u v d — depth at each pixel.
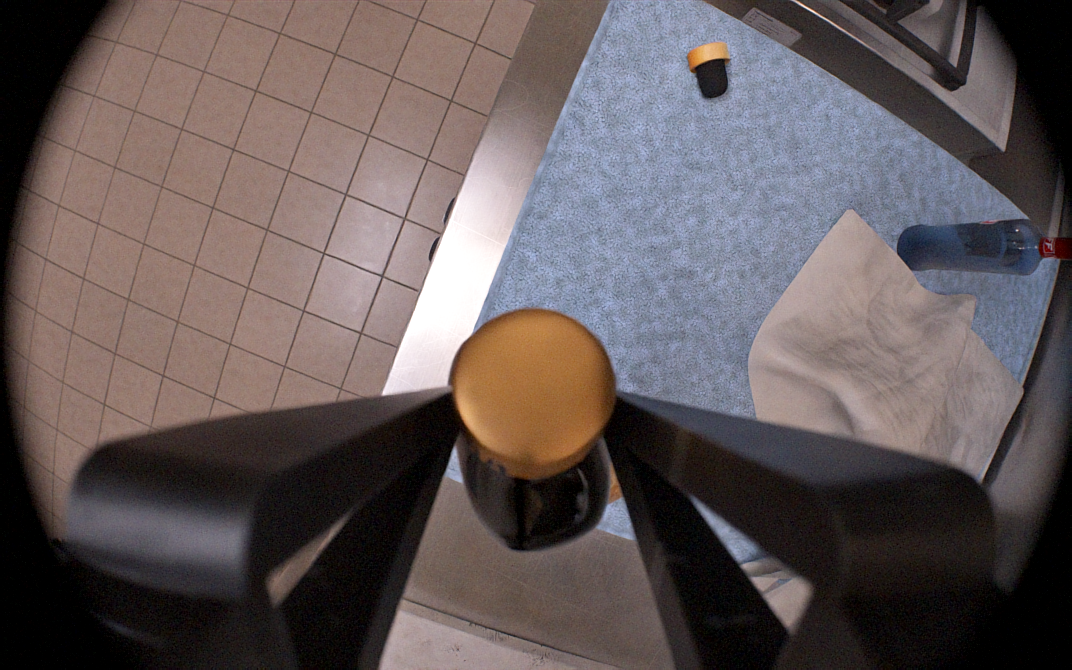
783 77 0.355
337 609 0.064
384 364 1.158
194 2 1.002
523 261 0.358
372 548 0.073
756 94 0.357
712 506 0.059
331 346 1.141
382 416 0.067
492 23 1.077
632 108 0.351
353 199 1.102
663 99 0.352
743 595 0.069
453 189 1.119
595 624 0.408
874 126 0.366
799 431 0.064
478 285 0.361
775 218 0.371
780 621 0.065
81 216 1.040
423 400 0.084
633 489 0.090
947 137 0.481
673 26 0.345
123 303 1.079
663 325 0.374
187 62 1.021
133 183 1.045
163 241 1.071
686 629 0.065
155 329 1.095
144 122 1.029
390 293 1.137
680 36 0.346
